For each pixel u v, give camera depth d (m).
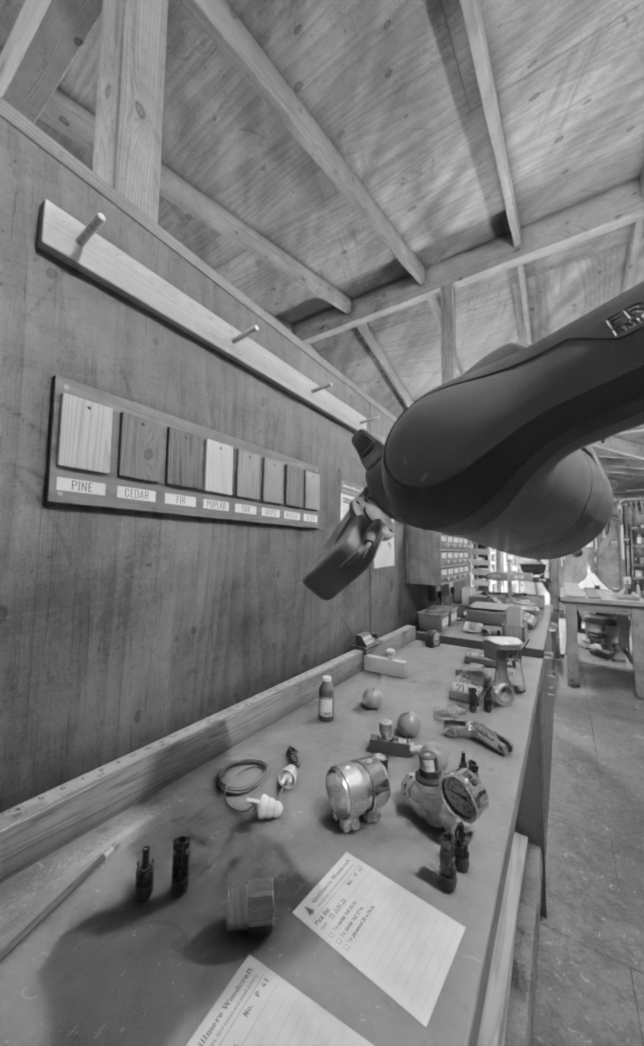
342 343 3.868
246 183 1.909
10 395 0.511
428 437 0.205
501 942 0.912
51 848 0.470
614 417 0.160
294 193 2.014
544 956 1.121
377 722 0.839
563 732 2.522
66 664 0.557
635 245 2.467
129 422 0.629
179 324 0.726
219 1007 0.314
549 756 1.852
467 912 0.399
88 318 0.600
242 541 0.872
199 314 0.764
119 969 0.342
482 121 1.721
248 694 0.872
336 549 0.340
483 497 0.192
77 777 0.531
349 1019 0.307
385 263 2.807
